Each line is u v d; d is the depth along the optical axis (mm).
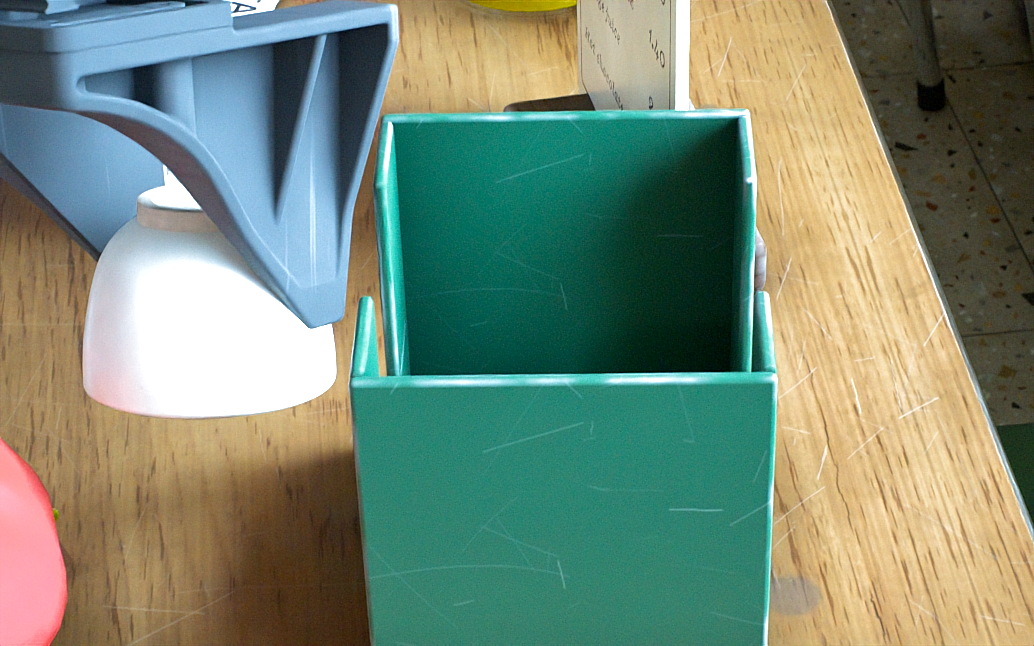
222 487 680
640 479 556
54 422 706
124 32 520
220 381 595
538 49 865
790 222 775
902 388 706
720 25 875
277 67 576
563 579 574
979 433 689
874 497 669
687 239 649
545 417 547
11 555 578
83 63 513
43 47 510
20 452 695
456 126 631
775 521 662
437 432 550
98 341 605
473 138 633
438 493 560
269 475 684
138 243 601
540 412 546
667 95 694
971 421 693
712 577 573
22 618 583
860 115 824
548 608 579
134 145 639
